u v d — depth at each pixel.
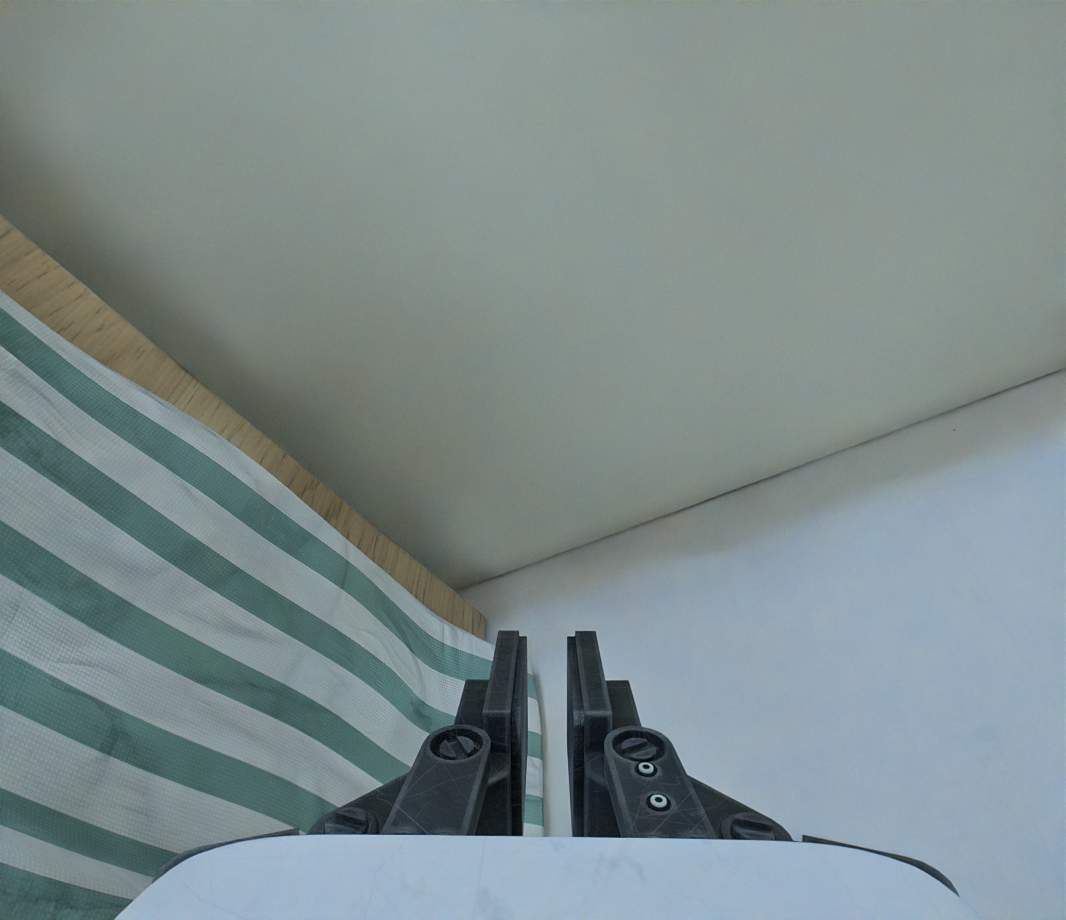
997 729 0.209
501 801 0.103
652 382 0.285
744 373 0.281
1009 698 0.213
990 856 0.189
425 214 0.230
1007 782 0.199
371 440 0.314
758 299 0.253
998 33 0.185
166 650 0.183
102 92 0.201
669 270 0.245
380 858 0.068
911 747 0.220
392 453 0.320
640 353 0.274
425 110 0.204
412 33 0.189
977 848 0.192
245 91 0.201
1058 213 0.225
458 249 0.240
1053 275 0.243
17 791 0.138
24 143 0.212
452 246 0.239
